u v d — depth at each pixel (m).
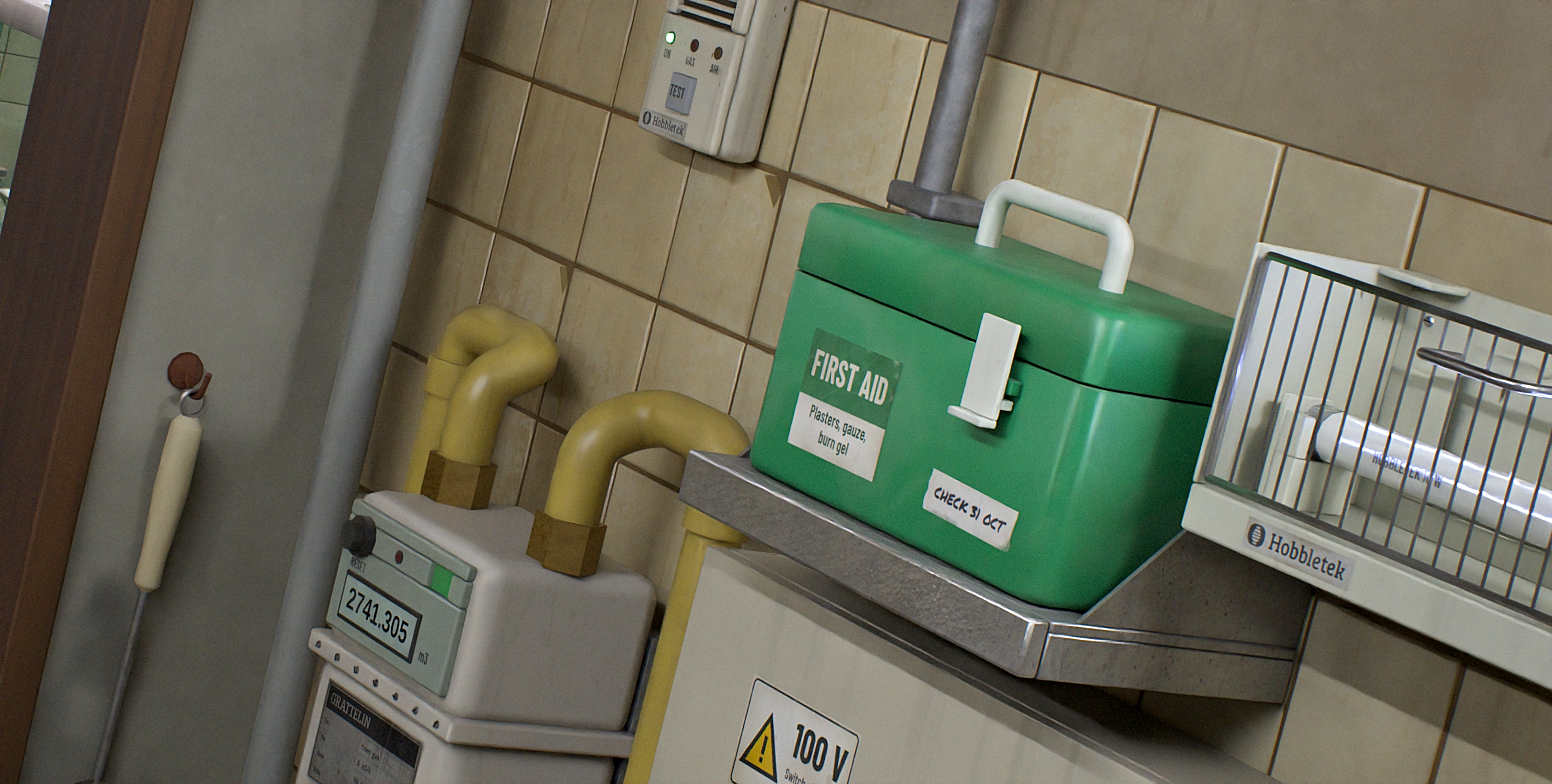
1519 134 1.758
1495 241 1.762
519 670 2.209
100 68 2.499
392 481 2.573
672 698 2.094
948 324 1.850
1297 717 1.830
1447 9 1.806
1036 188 1.900
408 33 2.564
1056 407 1.775
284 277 2.562
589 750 2.241
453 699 2.202
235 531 2.590
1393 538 1.729
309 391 2.592
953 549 1.825
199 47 2.491
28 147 2.578
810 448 1.930
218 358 2.552
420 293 2.573
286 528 2.609
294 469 2.601
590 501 2.210
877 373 1.892
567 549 2.210
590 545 2.215
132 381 2.525
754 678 2.032
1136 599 1.778
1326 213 1.856
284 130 2.536
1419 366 1.784
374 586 2.275
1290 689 1.839
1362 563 1.660
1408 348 1.792
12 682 2.516
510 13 2.520
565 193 2.436
